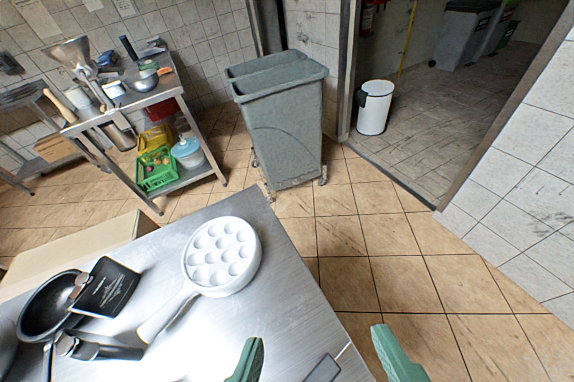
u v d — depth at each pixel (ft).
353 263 4.015
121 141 8.361
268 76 3.898
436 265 3.715
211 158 5.294
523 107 2.353
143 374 1.056
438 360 2.884
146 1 6.872
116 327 1.238
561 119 2.112
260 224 1.557
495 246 3.360
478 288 3.360
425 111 6.836
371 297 3.576
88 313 1.131
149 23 7.257
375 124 6.152
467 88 7.320
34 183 8.406
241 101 3.245
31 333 1.135
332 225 4.648
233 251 1.341
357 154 6.027
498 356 2.783
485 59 8.561
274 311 1.150
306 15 5.155
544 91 2.141
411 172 5.238
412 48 8.224
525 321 2.964
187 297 1.175
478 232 3.536
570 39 1.831
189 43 8.126
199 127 7.284
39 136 7.883
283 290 1.216
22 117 7.316
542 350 2.724
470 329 3.038
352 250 4.189
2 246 6.170
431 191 4.762
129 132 8.483
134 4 6.794
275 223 1.539
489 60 8.455
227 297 1.246
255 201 1.718
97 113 3.772
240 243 1.335
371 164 5.661
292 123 3.844
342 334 1.025
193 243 1.389
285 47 14.851
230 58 9.085
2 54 6.094
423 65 9.061
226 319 1.166
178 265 1.449
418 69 8.956
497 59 8.388
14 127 7.384
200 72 8.935
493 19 7.402
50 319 1.256
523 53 8.374
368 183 5.253
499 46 8.773
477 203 3.344
